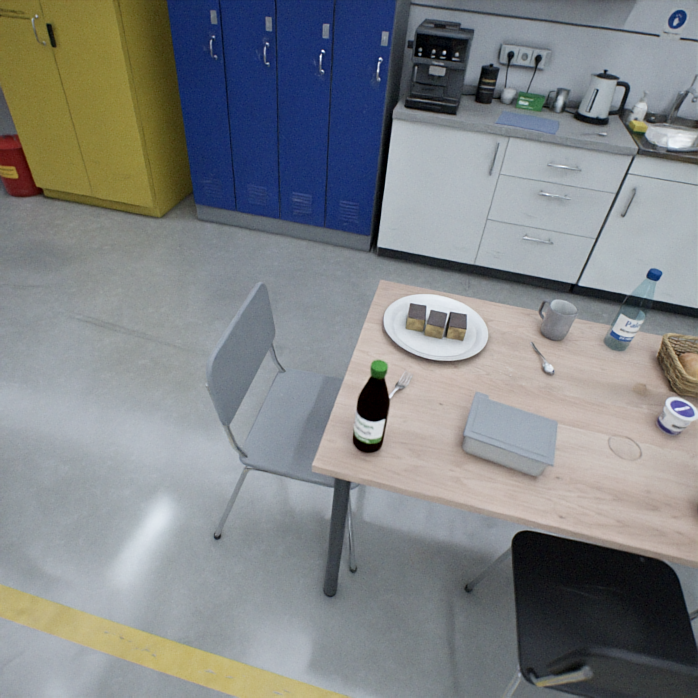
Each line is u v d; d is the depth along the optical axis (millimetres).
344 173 2853
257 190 3055
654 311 2897
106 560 1576
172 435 1968
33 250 2900
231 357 1262
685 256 2601
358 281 2901
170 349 2344
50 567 1546
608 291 2909
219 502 1762
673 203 2450
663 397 1266
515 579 1174
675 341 1366
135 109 2818
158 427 1992
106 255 2915
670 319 2847
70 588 1503
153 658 1380
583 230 2653
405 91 2977
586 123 2565
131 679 1338
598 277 2796
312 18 2388
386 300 1499
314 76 2556
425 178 2683
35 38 2676
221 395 1224
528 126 2436
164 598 1503
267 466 1361
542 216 2659
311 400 1558
